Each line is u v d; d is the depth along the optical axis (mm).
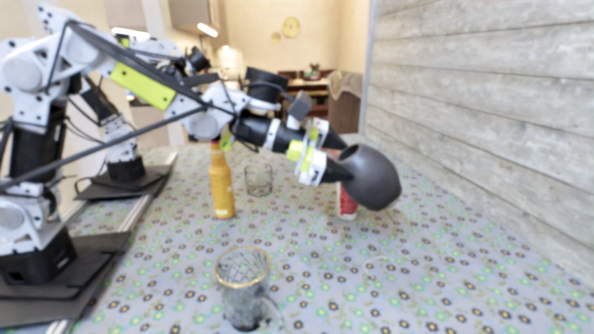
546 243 563
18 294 457
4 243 461
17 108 382
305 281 517
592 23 462
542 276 517
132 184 837
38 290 464
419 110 941
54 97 387
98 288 512
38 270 464
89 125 1120
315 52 5695
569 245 521
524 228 606
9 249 447
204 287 509
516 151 611
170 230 676
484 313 447
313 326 432
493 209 681
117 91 1319
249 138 482
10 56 353
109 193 807
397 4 1022
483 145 695
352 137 1369
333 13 5452
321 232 656
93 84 780
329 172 436
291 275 532
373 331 422
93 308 471
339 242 620
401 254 580
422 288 496
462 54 739
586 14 469
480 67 686
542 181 561
